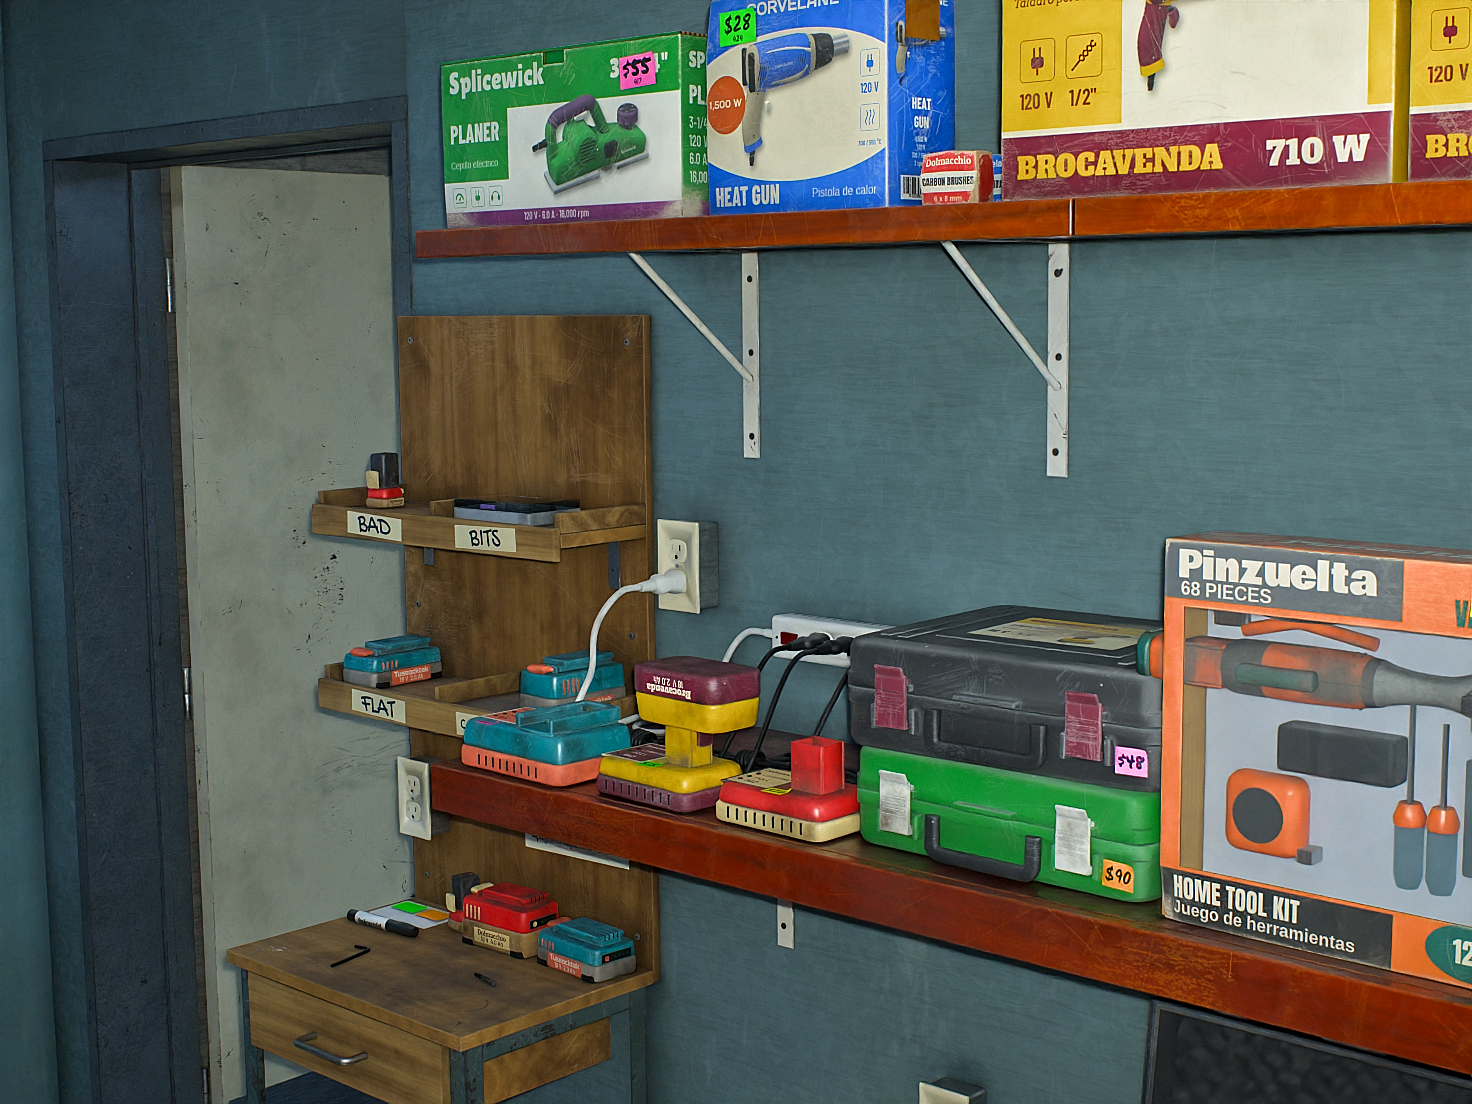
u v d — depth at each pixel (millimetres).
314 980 2659
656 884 2680
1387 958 1589
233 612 3863
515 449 2777
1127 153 1668
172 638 3826
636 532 2603
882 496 2362
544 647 2776
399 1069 2546
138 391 3730
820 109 1884
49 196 3590
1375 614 1568
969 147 2230
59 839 3802
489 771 2304
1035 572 2225
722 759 2167
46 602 3747
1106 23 1669
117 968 3791
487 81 2199
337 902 4105
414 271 2912
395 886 4220
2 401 3717
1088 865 1777
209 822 3856
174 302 3761
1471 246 1857
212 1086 3942
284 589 3950
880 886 1896
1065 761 1796
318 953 2770
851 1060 2481
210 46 3210
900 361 2324
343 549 4053
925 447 2312
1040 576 2221
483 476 2829
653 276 2342
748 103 1950
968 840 1885
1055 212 1692
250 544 3881
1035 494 2215
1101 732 1756
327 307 3979
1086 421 2161
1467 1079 1870
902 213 1801
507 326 2764
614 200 2087
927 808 1913
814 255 2397
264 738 3939
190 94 3261
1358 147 1531
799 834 1988
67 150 3533
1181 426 2083
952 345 2272
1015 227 1721
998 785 1854
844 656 2378
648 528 2619
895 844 1949
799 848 1968
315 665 4020
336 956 2757
